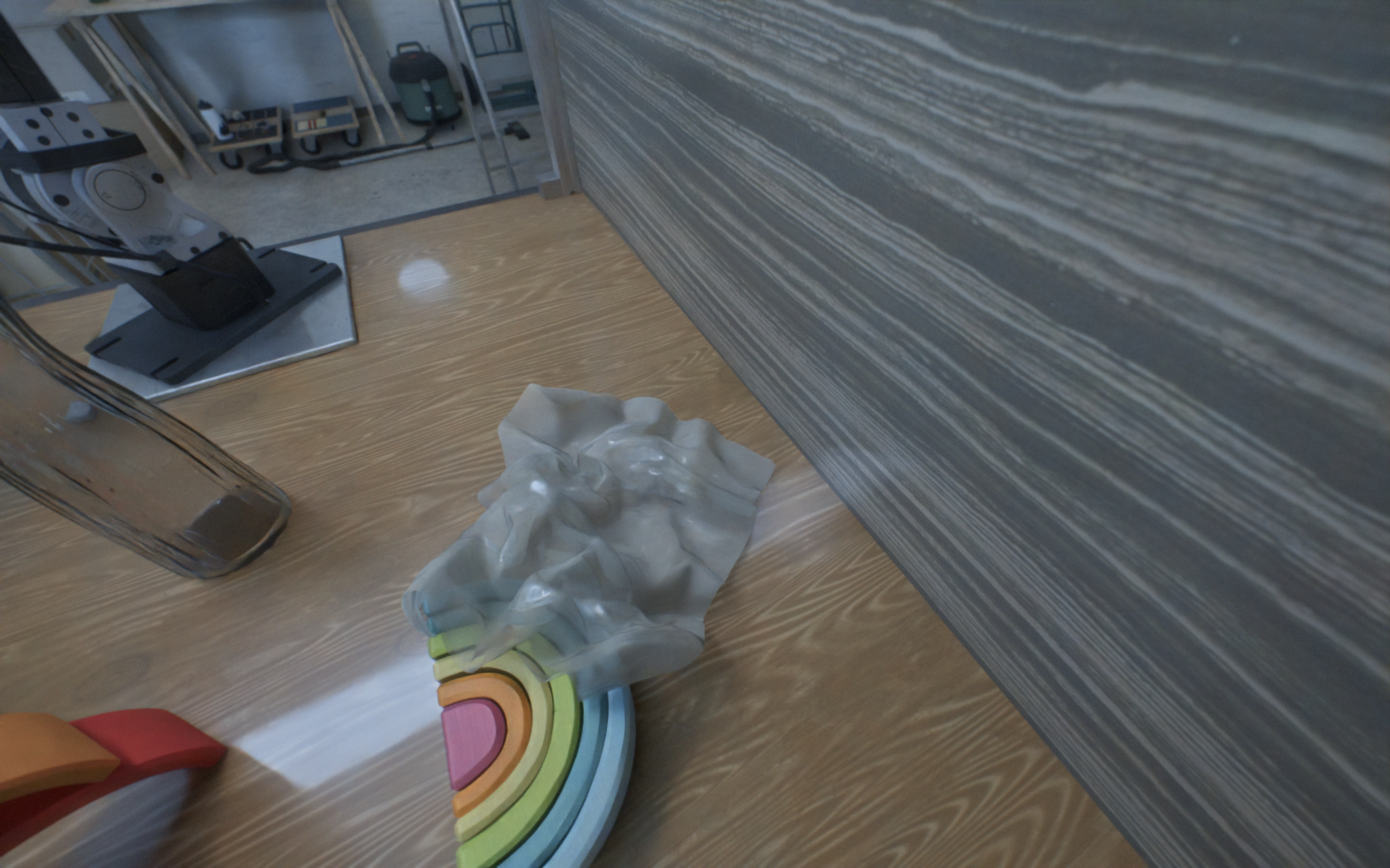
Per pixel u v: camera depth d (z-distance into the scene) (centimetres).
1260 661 17.3
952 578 30.7
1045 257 18.6
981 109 18.7
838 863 25.4
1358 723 15.5
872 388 30.7
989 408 23.5
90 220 40.6
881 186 24.2
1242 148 13.2
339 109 304.6
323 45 302.9
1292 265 13.1
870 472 34.3
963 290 22.3
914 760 28.3
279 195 260.8
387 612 33.7
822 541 37.1
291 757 28.4
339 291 56.3
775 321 38.1
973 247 21.1
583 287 58.3
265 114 296.1
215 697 30.4
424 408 45.9
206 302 48.7
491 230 66.9
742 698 30.3
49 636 32.7
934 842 25.9
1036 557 24.3
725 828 26.3
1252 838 19.9
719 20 30.5
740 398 46.6
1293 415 14.2
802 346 36.0
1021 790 27.4
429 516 38.5
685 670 31.3
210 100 295.1
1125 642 21.7
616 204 62.0
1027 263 19.3
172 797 27.2
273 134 277.8
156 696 30.4
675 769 28.0
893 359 28.0
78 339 52.3
